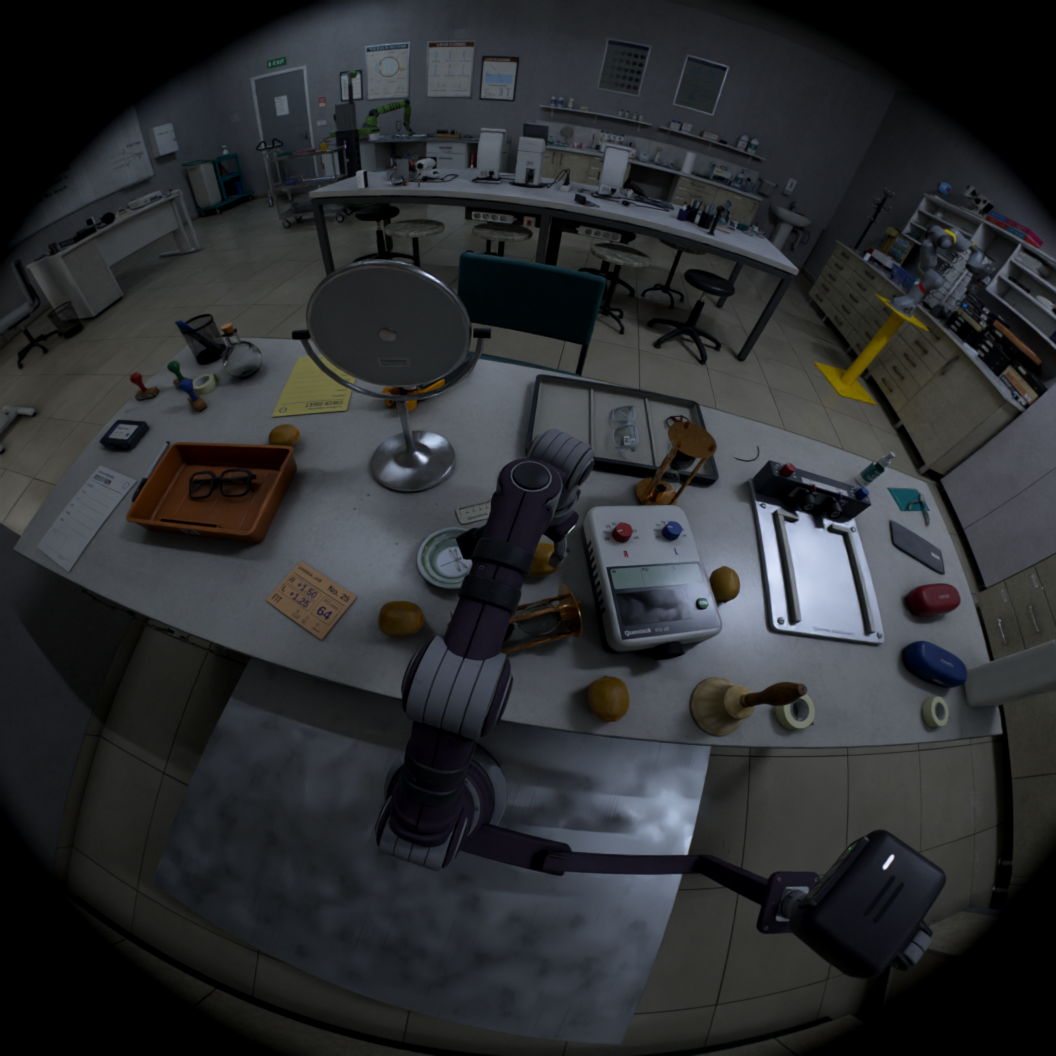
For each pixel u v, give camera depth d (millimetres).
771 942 736
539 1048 532
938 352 1860
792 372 2449
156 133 2180
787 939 738
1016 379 1388
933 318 1849
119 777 750
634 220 1710
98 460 525
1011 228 1211
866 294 2571
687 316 2645
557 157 3465
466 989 331
